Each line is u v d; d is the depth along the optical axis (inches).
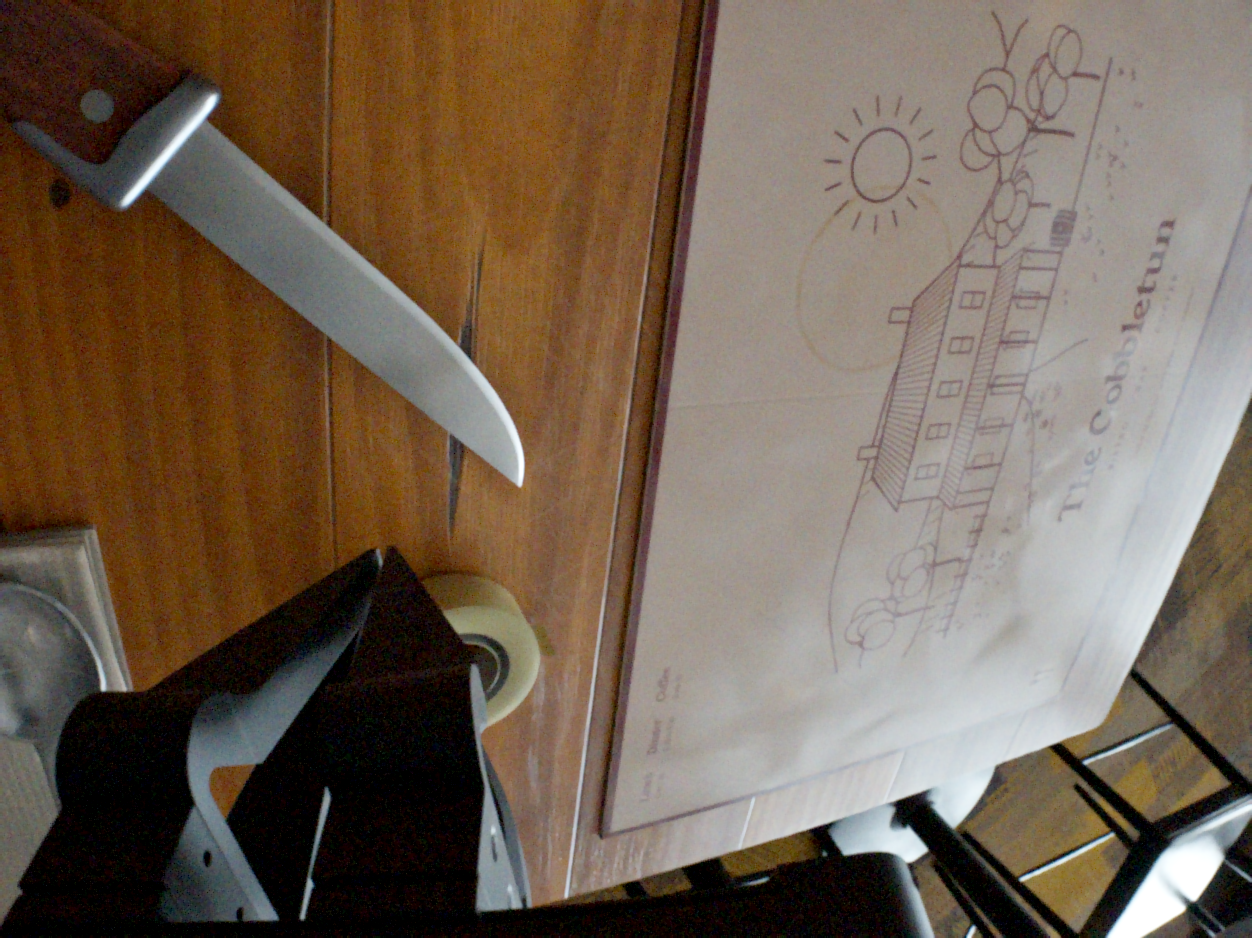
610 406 11.27
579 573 12.33
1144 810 109.44
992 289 12.89
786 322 11.66
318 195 8.68
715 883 23.69
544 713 13.33
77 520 9.14
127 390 8.76
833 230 11.28
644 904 3.61
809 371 12.20
